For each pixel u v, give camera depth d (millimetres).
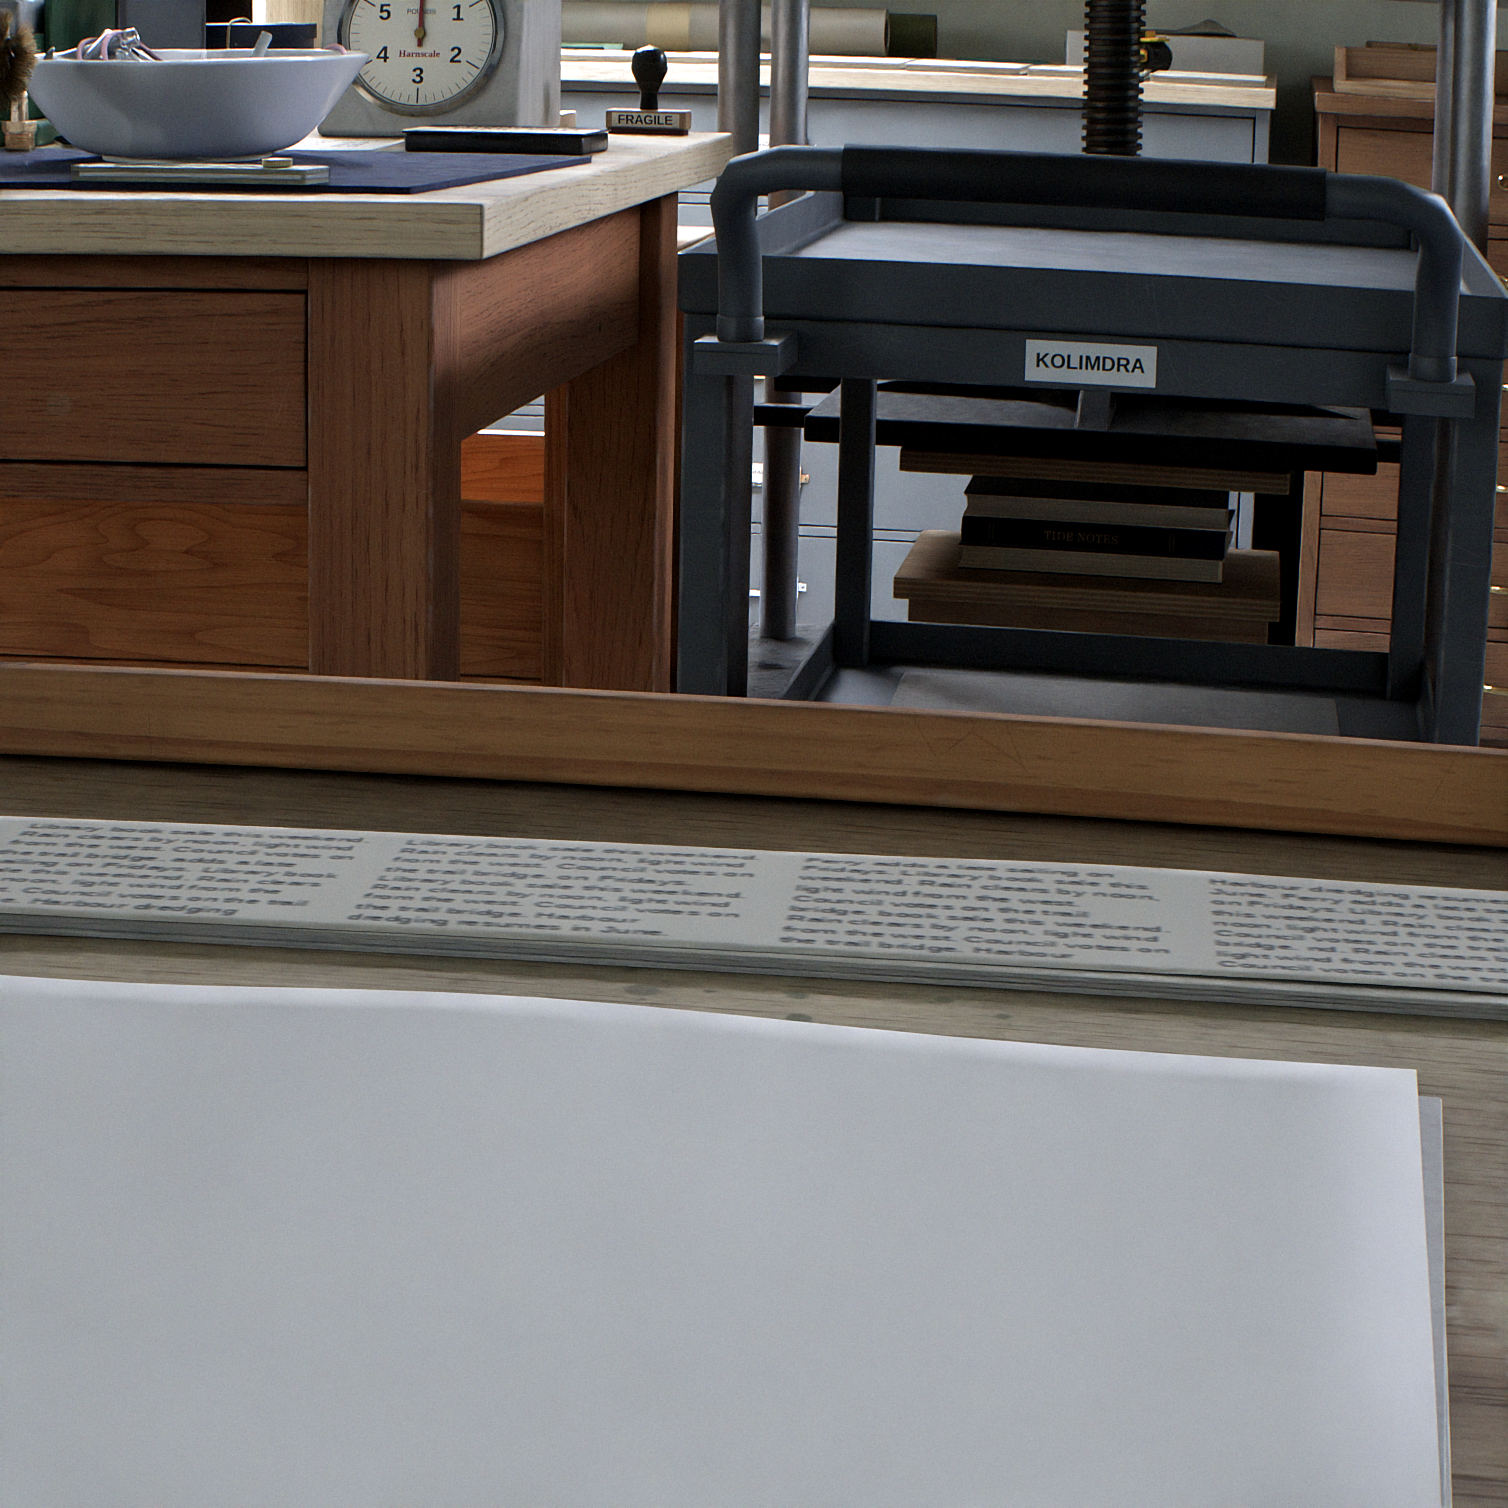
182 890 550
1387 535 4367
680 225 4433
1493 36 2643
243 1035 471
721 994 512
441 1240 397
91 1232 400
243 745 639
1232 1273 394
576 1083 450
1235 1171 426
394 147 2334
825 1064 461
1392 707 2555
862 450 2607
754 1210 409
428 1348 369
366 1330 373
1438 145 2956
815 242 2345
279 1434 349
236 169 1881
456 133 2263
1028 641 2651
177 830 587
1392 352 1818
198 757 641
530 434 3192
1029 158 1699
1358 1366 368
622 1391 360
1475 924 542
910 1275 392
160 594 2873
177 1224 402
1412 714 2533
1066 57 4784
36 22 2382
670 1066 458
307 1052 462
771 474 3171
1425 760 596
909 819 614
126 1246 396
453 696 629
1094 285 1837
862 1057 464
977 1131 438
